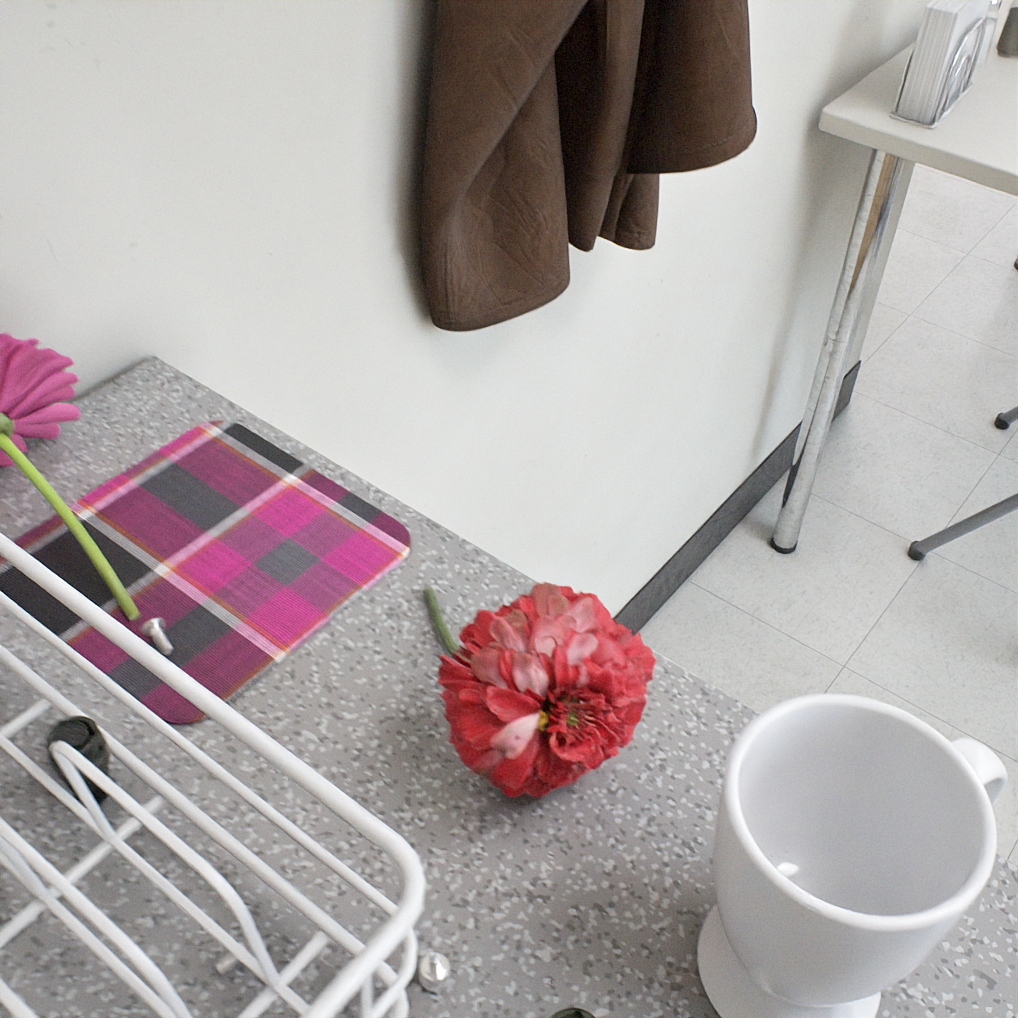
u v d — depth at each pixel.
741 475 1.804
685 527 1.695
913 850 0.393
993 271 2.477
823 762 0.400
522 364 1.078
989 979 0.430
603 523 1.425
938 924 0.327
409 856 0.340
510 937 0.437
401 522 0.596
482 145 0.768
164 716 0.503
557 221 0.875
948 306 2.376
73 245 0.620
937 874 0.378
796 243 1.528
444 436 1.023
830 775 0.404
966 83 1.394
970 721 1.626
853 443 2.055
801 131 1.367
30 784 0.479
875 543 1.876
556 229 0.878
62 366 0.593
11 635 0.536
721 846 0.361
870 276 1.499
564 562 1.380
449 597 0.560
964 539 1.888
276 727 0.503
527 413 1.130
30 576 0.419
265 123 0.690
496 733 0.431
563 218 0.879
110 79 0.592
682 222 1.217
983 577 1.828
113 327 0.667
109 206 0.627
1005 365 2.234
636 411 1.348
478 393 1.036
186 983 0.422
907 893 0.396
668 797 0.483
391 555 0.576
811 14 1.241
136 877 0.451
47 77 0.564
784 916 0.338
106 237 0.635
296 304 0.786
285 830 0.393
